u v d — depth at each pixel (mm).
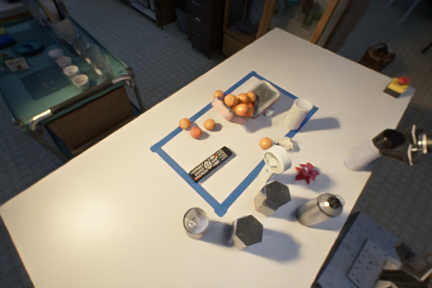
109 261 574
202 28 2144
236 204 674
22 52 963
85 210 651
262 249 601
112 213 648
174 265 573
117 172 727
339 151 801
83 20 2870
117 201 669
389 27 2979
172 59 2415
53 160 1631
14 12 1203
